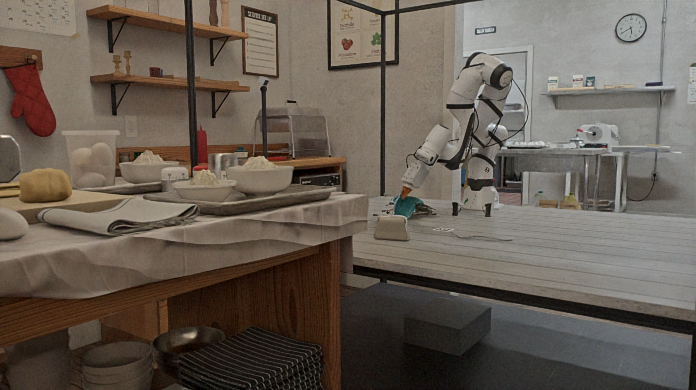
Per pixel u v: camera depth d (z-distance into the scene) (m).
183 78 2.905
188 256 0.805
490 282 1.271
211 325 1.450
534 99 6.814
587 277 1.267
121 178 1.450
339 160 3.481
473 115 2.196
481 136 2.351
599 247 1.598
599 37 6.312
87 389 1.129
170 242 0.773
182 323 1.524
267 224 0.943
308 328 1.245
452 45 3.080
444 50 3.111
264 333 1.285
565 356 1.966
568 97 6.576
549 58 6.660
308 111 3.368
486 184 2.386
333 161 3.427
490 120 2.316
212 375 1.072
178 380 1.309
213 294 1.432
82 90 2.589
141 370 1.151
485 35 7.100
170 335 1.385
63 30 2.495
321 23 3.620
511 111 10.267
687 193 5.953
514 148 4.816
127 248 0.718
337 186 3.519
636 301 1.091
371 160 3.495
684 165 5.944
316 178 3.315
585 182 4.477
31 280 0.619
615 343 2.084
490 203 2.206
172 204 0.854
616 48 6.220
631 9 6.094
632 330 2.220
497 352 2.005
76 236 0.731
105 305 0.783
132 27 2.785
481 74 2.179
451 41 3.081
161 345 1.352
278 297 1.292
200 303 1.468
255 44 3.507
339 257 1.215
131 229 0.737
